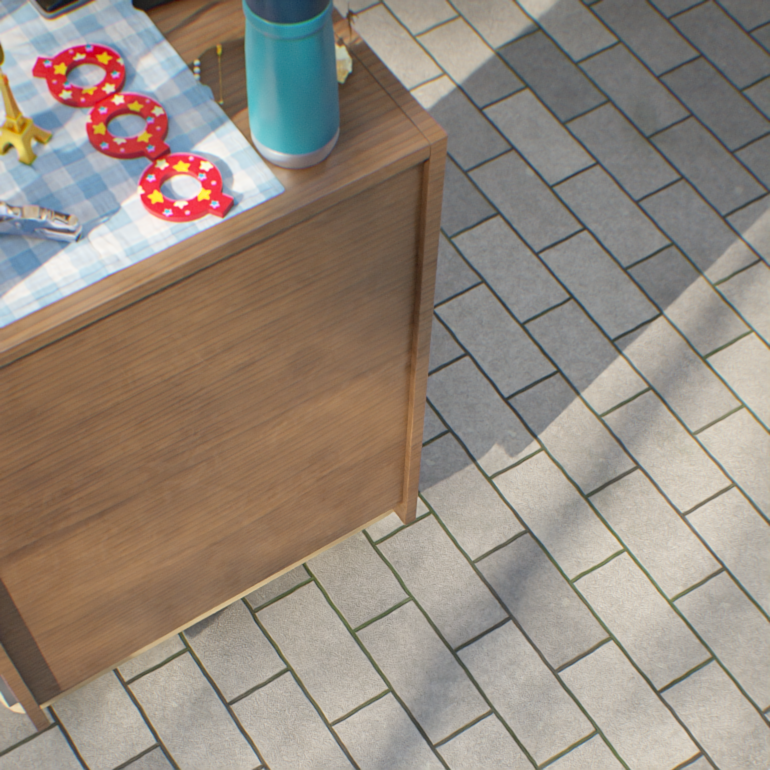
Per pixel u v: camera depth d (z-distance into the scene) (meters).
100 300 1.090
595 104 2.287
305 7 1.002
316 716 1.815
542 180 2.215
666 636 1.874
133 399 1.236
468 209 2.186
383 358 1.433
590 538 1.937
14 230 1.098
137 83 1.188
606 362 2.066
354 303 1.316
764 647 1.870
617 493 1.969
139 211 1.128
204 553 1.559
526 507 1.956
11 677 1.514
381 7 2.374
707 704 1.833
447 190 2.202
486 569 1.913
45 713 1.810
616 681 1.845
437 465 1.983
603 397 2.039
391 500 1.734
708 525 1.949
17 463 1.214
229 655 1.850
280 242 1.173
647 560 1.924
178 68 1.196
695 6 2.389
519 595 1.897
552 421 2.019
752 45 2.352
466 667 1.849
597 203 2.197
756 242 2.169
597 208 2.192
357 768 1.786
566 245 2.159
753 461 1.996
